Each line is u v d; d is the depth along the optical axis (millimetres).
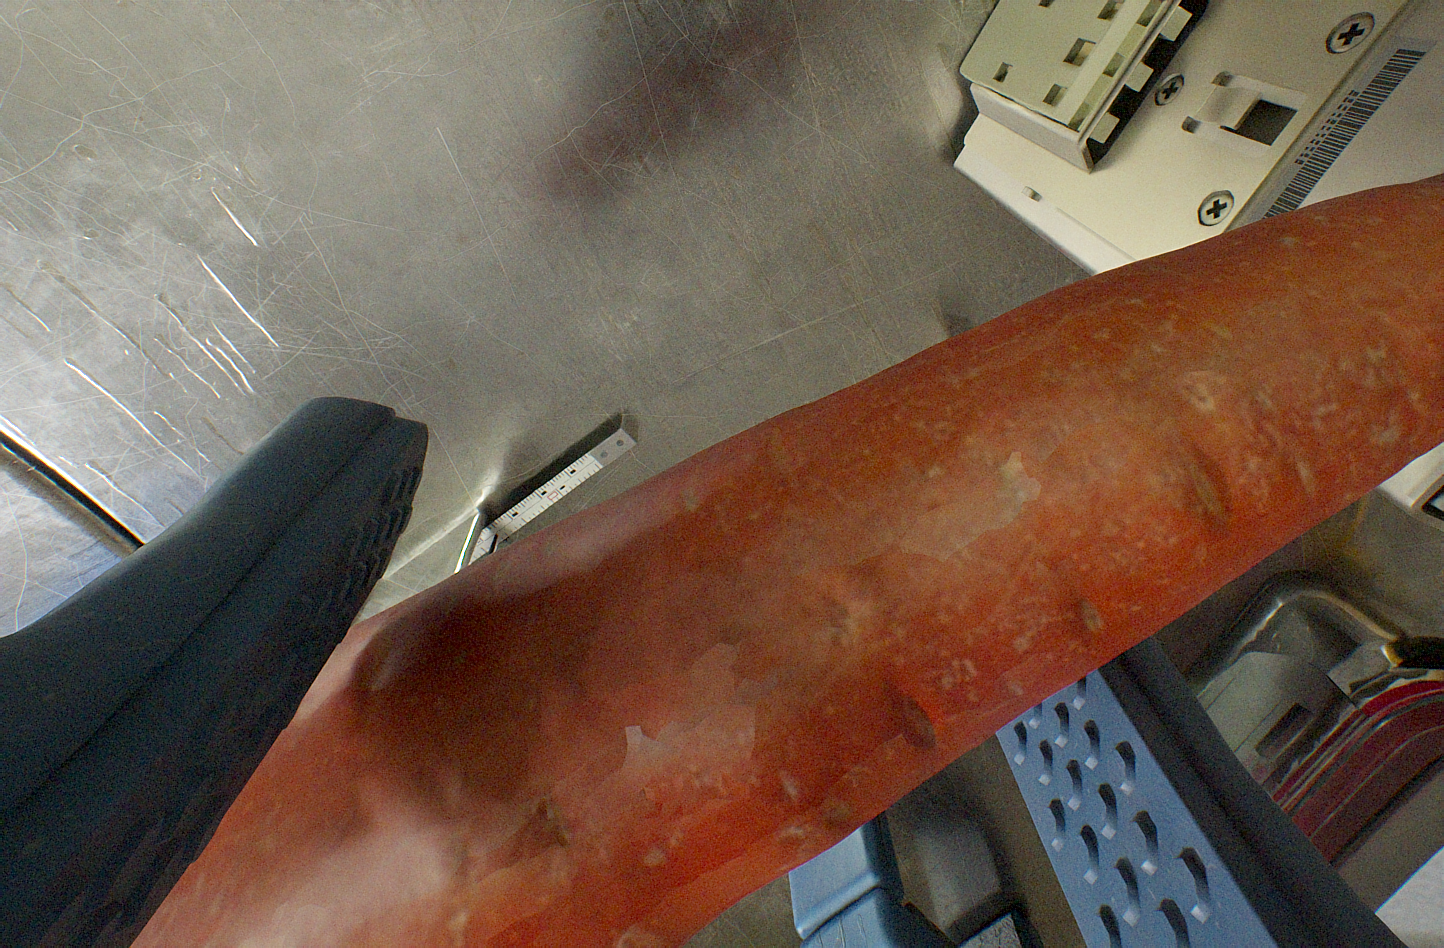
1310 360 65
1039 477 64
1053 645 64
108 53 181
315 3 181
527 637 69
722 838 63
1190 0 150
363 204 198
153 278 199
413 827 63
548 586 72
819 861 257
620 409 225
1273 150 119
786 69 196
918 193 211
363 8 183
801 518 67
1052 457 65
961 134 207
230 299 203
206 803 55
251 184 194
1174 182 133
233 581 55
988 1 196
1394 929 235
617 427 226
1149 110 146
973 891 308
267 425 215
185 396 210
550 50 189
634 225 206
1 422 208
